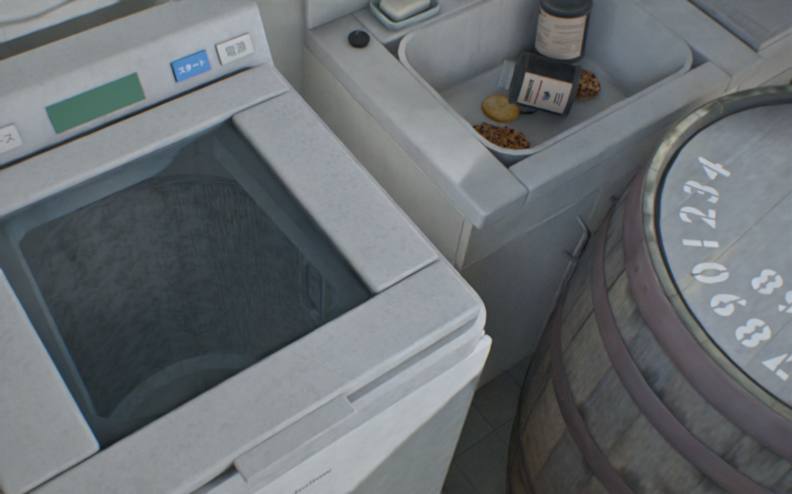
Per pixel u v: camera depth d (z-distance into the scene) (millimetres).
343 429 848
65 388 790
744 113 1154
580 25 1425
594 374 1111
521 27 1488
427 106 1247
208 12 1035
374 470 1016
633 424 1052
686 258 999
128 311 1264
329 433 832
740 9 1444
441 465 1201
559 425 1232
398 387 860
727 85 1352
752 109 1160
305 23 1320
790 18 1440
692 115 1128
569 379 1185
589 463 1165
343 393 814
